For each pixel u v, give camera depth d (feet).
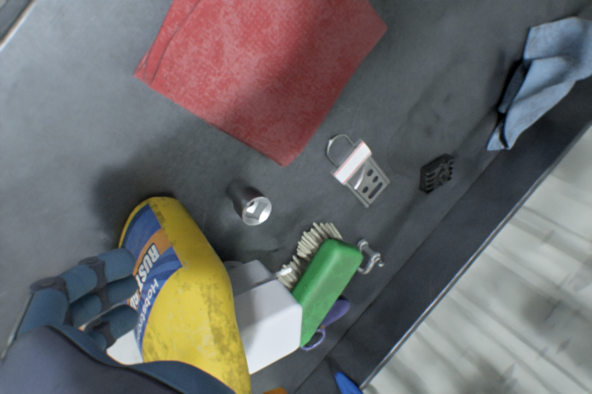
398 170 1.666
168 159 1.053
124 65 0.877
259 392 1.965
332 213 1.563
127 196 1.041
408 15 1.264
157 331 0.837
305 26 1.007
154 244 0.922
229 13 0.879
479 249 1.942
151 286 0.870
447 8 1.345
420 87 1.475
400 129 1.535
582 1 1.799
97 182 0.977
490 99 1.787
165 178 1.076
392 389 2.121
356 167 1.463
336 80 1.141
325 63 1.100
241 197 1.123
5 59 0.756
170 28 0.840
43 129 0.852
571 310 1.809
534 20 1.666
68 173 0.927
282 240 1.478
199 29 0.857
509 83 1.809
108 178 0.987
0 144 0.822
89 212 1.004
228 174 1.188
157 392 0.291
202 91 0.932
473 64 1.585
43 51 0.782
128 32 0.848
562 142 1.927
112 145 0.951
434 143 1.714
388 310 2.074
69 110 0.861
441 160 1.762
